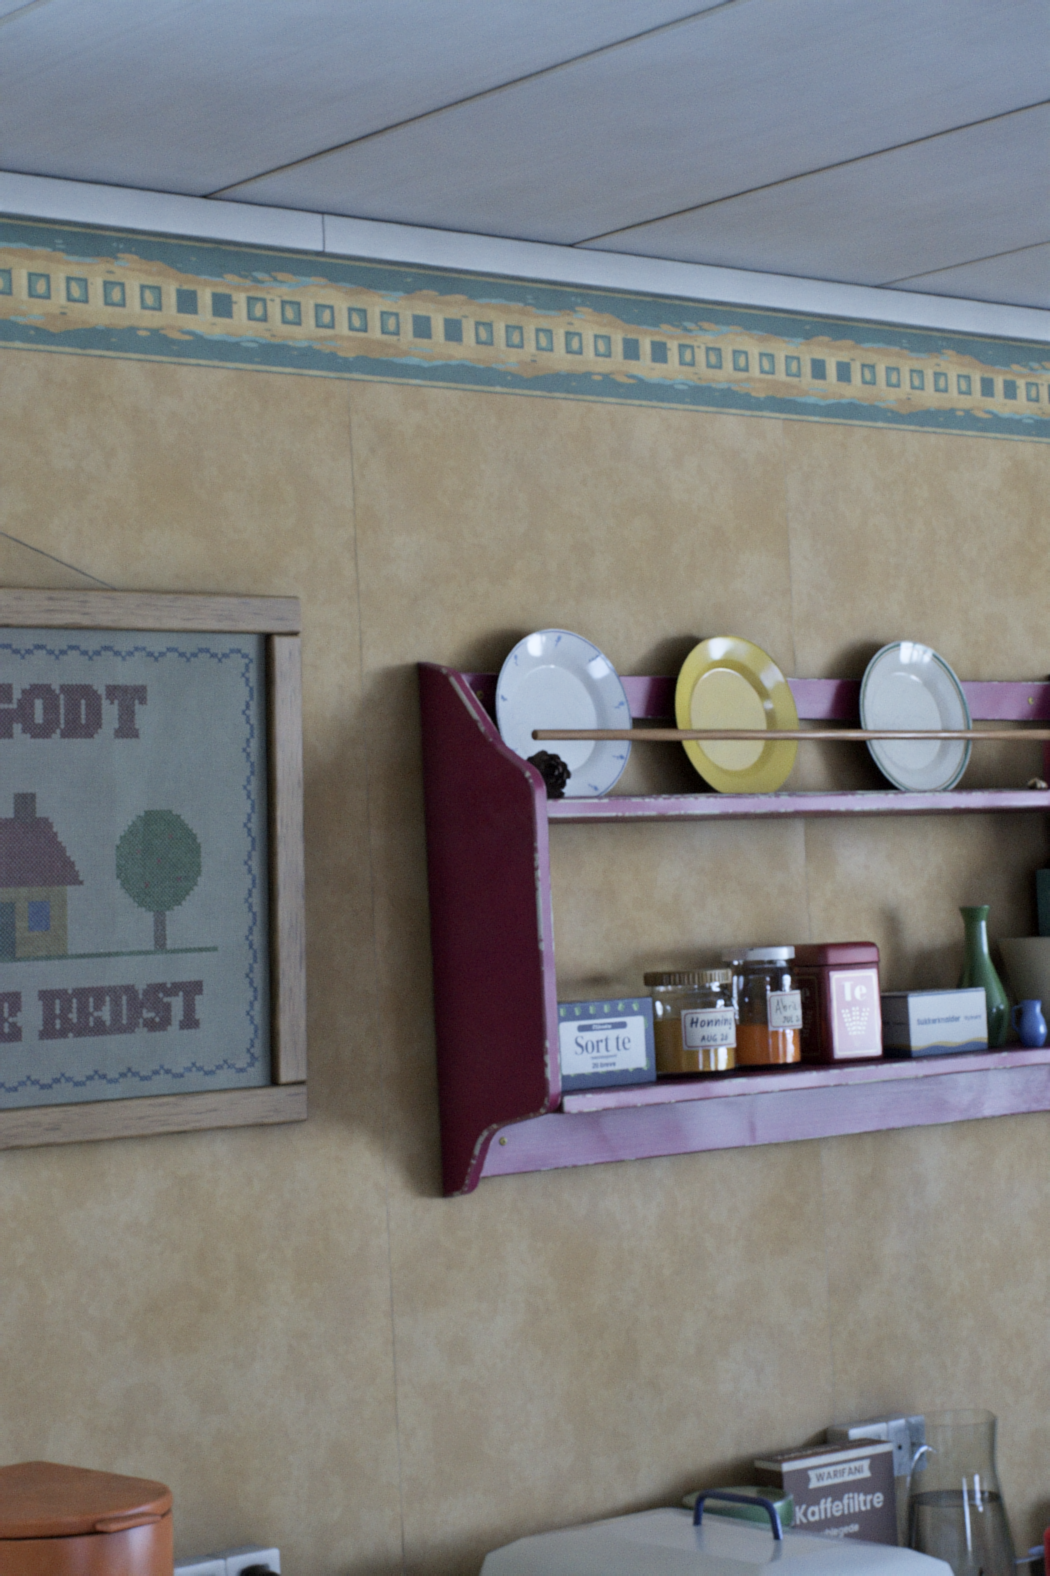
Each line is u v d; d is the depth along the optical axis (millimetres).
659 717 2902
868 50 2259
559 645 2813
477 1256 2738
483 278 2813
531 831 2618
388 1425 2664
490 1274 2746
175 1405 2528
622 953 2870
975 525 3221
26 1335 2443
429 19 2127
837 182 2666
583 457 2878
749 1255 2949
